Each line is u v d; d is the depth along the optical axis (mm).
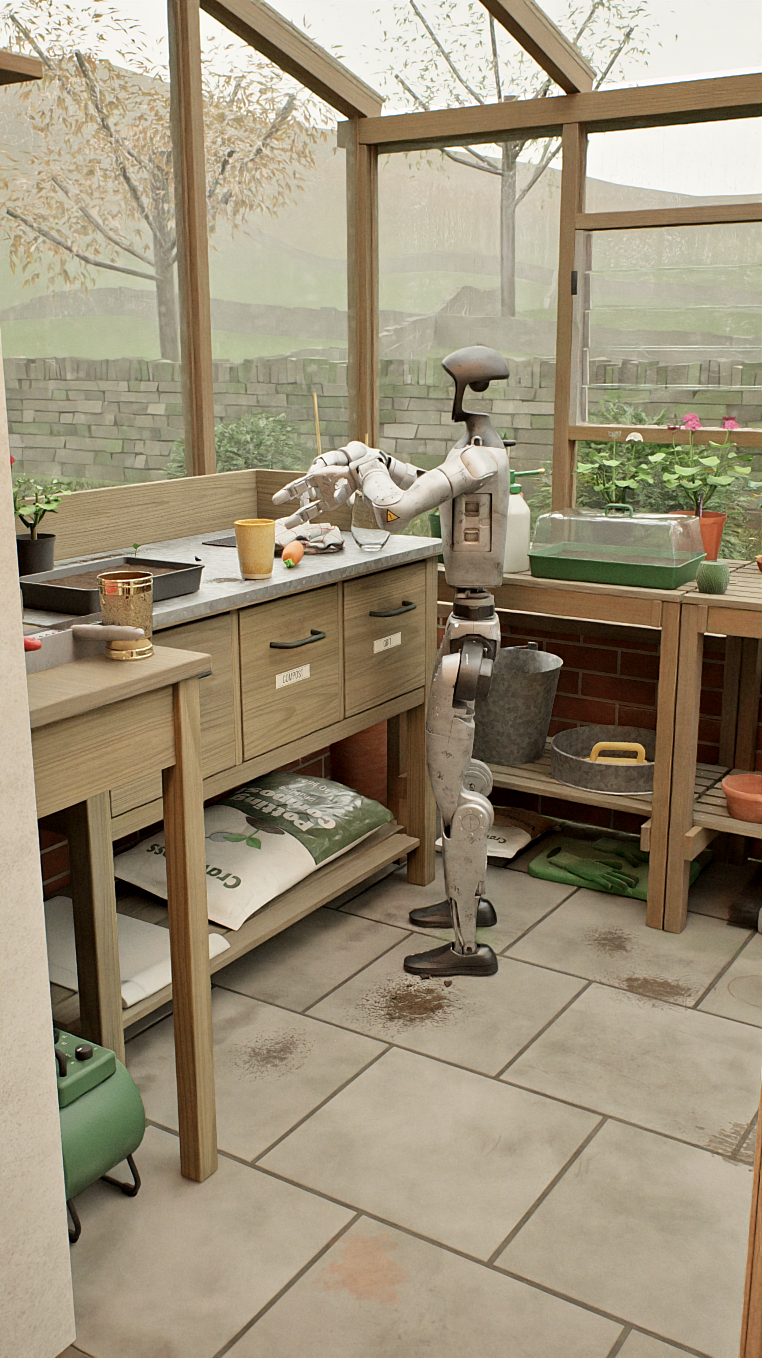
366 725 2895
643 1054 2462
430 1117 2263
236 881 2781
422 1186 2077
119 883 2936
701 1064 2428
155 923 2737
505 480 2558
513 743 3294
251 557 2503
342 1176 2103
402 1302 1824
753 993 2694
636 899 3158
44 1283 1685
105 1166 1973
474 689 2594
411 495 2431
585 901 3143
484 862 2696
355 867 3022
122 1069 2024
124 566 2458
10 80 1538
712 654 3337
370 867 3022
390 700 2973
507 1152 2164
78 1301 1829
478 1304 1820
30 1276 1660
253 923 2730
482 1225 1985
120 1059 2324
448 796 2667
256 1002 2662
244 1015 2610
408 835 3217
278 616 2553
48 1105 1647
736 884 3240
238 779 2518
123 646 1862
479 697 2613
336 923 3027
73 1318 1743
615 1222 1990
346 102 3504
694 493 3082
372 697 2895
